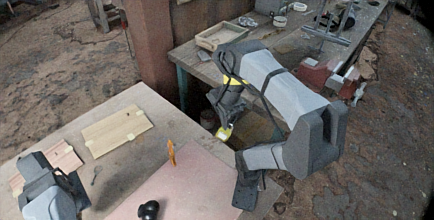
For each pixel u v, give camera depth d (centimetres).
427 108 202.9
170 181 69.6
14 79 240.6
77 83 231.4
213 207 63.8
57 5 397.5
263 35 124.5
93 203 64.3
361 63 254.6
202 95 168.4
